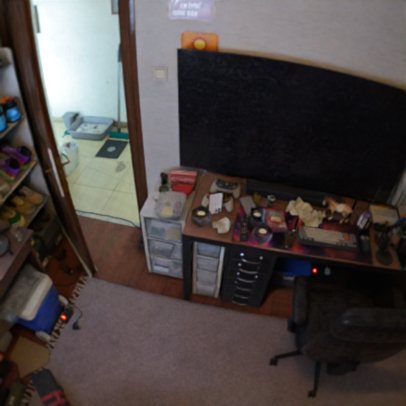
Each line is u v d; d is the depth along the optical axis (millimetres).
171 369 1843
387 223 1727
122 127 3913
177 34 1570
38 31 3159
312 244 1667
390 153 1616
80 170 3283
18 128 1909
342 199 1934
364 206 1913
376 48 1332
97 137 3633
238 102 1670
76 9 2931
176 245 2499
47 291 1870
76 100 3784
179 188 2041
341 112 1545
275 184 1949
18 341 1888
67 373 1767
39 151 2135
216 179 2072
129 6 1490
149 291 2275
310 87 1500
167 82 1785
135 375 1801
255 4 1364
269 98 1608
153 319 2105
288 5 1324
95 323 2057
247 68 1519
